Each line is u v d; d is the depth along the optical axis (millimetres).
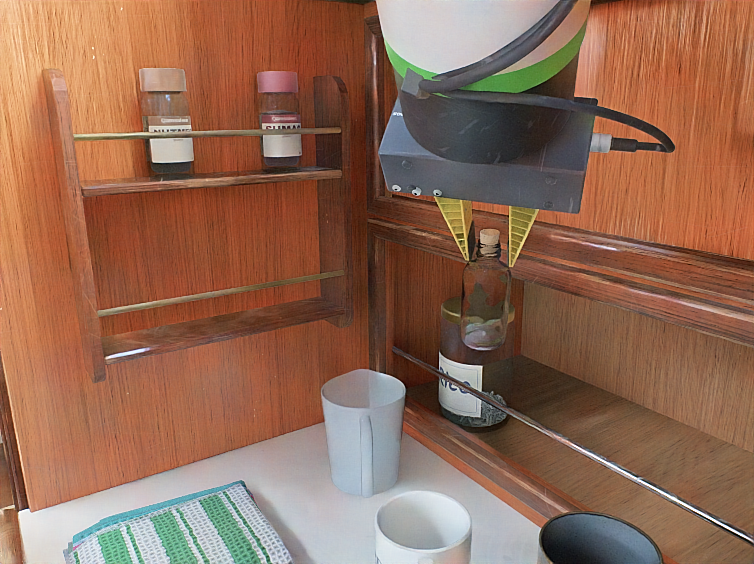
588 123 374
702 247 449
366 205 787
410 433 785
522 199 393
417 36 282
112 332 648
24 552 542
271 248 728
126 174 622
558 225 551
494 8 258
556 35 280
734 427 734
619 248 474
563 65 301
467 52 278
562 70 307
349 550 585
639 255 459
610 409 827
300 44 693
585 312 891
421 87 303
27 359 609
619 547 463
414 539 545
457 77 285
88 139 543
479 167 377
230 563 538
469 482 690
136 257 645
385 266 774
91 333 577
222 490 638
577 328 907
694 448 731
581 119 377
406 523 539
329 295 759
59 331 619
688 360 770
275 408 778
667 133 458
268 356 757
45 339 614
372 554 580
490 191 395
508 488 622
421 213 672
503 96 289
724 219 433
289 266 746
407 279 850
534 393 875
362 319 823
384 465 724
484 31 267
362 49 737
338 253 724
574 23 285
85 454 660
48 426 633
